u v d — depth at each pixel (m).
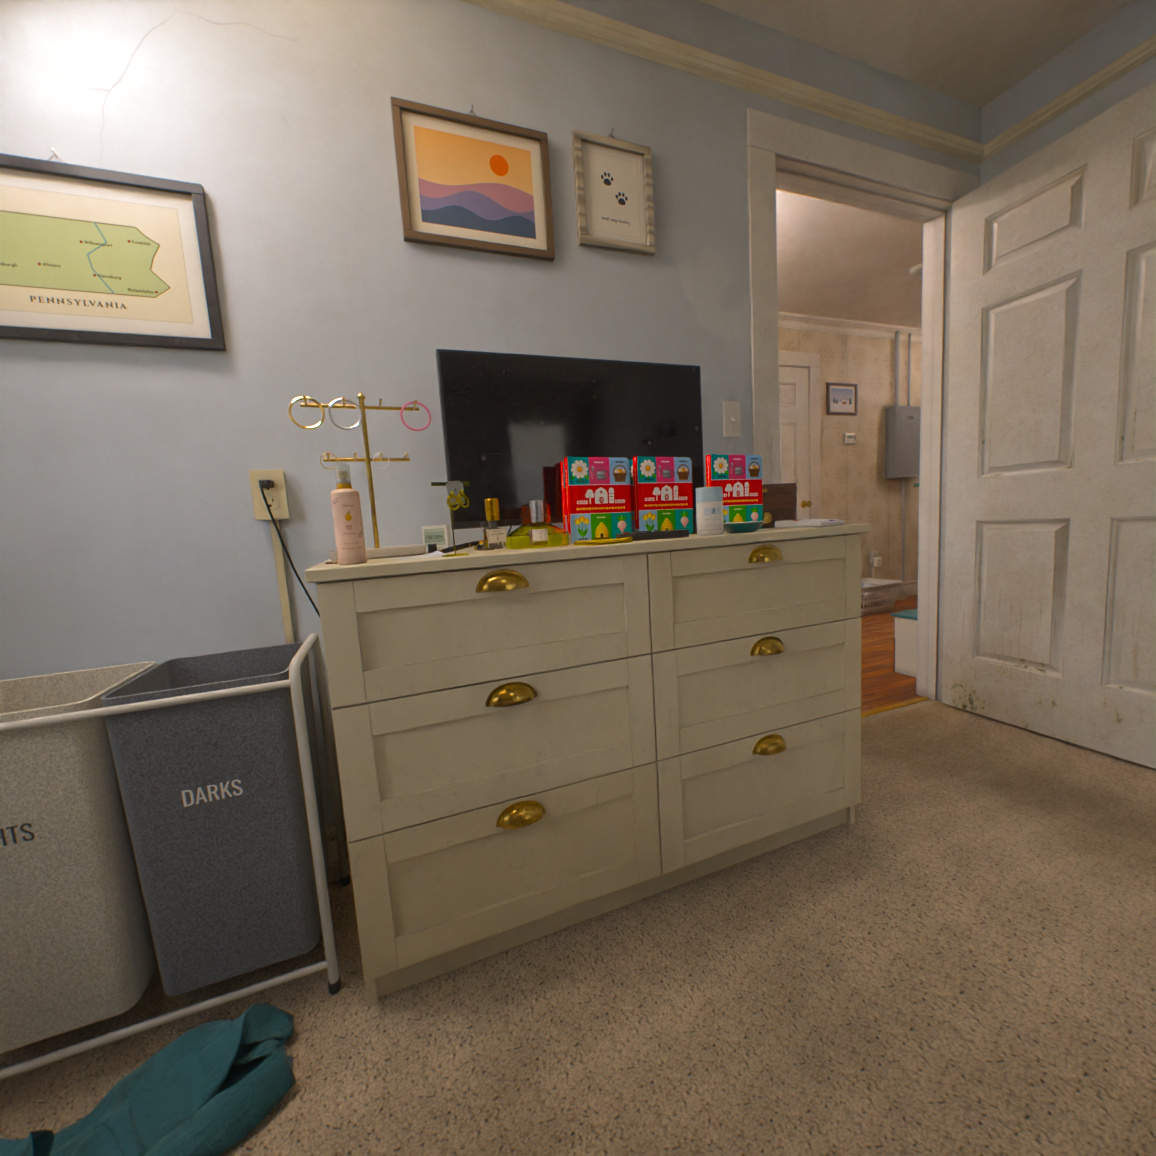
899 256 3.072
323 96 1.149
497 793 0.971
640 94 1.429
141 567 1.097
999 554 1.882
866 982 0.919
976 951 0.968
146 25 1.026
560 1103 0.758
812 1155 0.678
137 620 1.102
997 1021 0.836
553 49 1.329
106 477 1.062
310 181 1.153
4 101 0.960
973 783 1.539
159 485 1.096
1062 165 1.604
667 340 1.525
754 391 1.644
